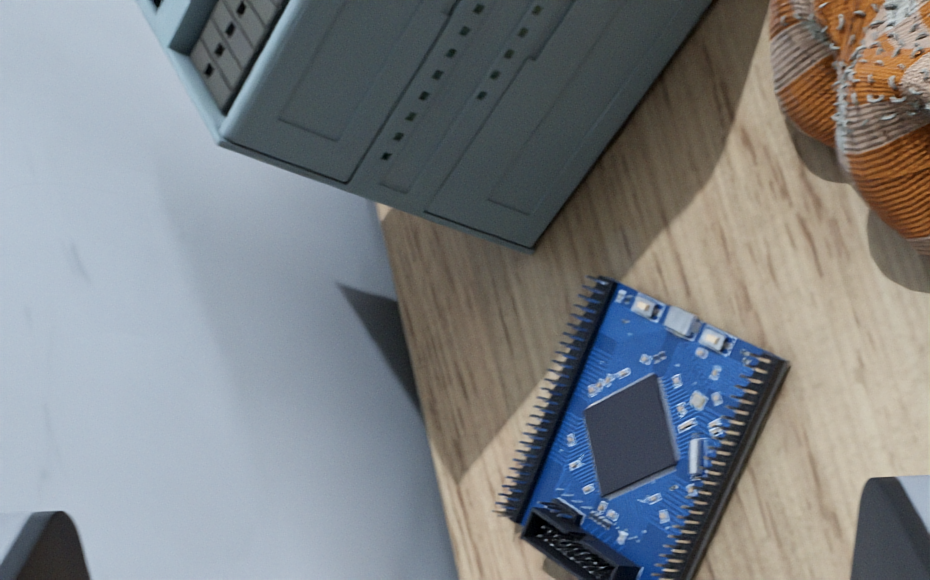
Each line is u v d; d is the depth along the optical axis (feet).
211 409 1.133
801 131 0.942
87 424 1.037
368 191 1.015
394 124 0.978
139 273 1.134
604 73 1.039
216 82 0.952
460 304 1.222
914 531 0.308
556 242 1.143
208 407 1.132
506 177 1.075
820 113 0.909
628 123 1.095
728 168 1.021
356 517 1.209
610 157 1.106
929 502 0.319
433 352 1.244
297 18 0.877
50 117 1.131
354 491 1.220
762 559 0.973
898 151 0.825
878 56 0.815
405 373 1.338
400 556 1.231
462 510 1.200
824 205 0.960
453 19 0.933
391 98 0.960
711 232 1.028
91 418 1.042
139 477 1.053
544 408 1.104
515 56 0.983
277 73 0.900
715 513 0.993
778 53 0.908
